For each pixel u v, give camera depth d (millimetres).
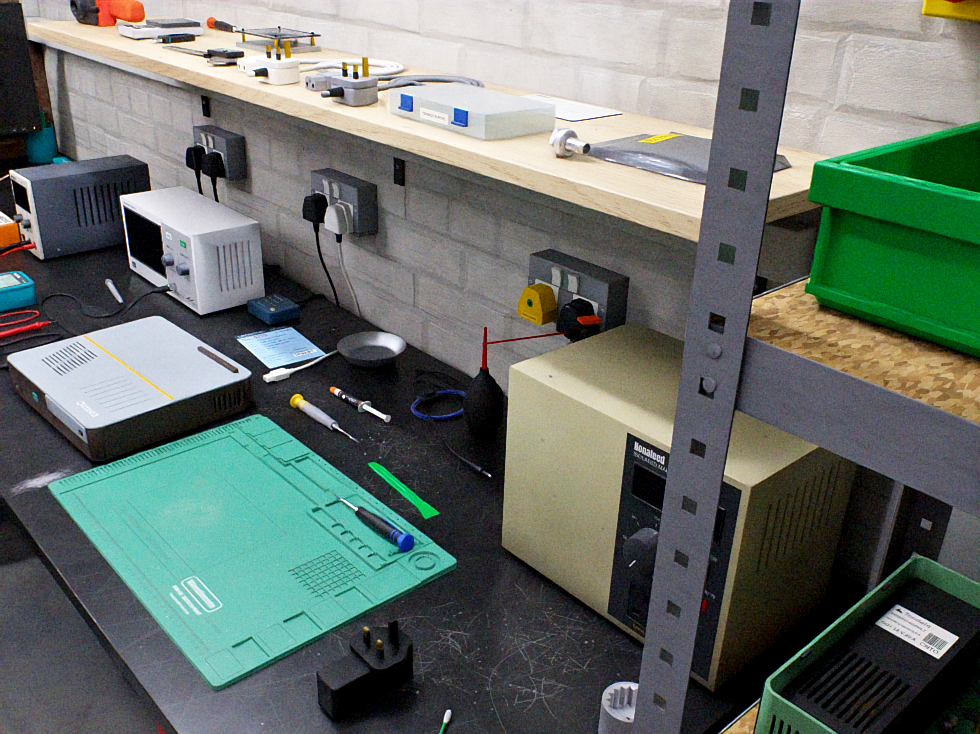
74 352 1408
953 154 584
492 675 913
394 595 1008
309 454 1255
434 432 1337
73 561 1049
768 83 430
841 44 929
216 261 1658
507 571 1060
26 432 1299
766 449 847
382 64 1399
